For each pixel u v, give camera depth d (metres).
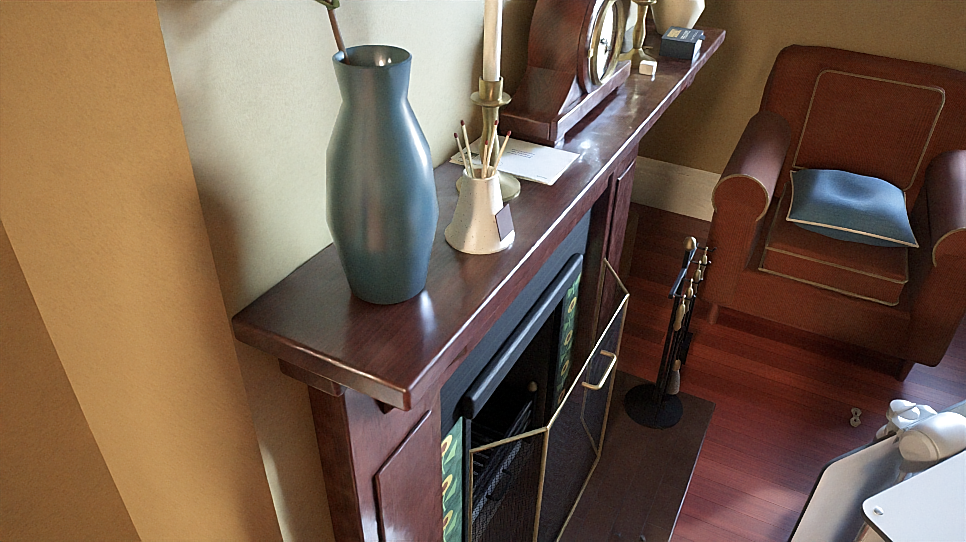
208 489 0.937
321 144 0.748
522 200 0.913
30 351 0.921
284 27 0.648
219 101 0.602
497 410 2.003
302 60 0.683
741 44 2.783
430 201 0.664
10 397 0.911
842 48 2.612
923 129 2.360
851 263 2.145
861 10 2.517
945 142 2.406
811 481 1.945
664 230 3.137
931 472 0.881
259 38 0.623
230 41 0.594
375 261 0.664
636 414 2.123
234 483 0.885
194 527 1.042
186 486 0.972
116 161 0.647
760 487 1.925
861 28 2.546
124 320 0.804
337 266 0.770
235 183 0.648
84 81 0.609
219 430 0.827
